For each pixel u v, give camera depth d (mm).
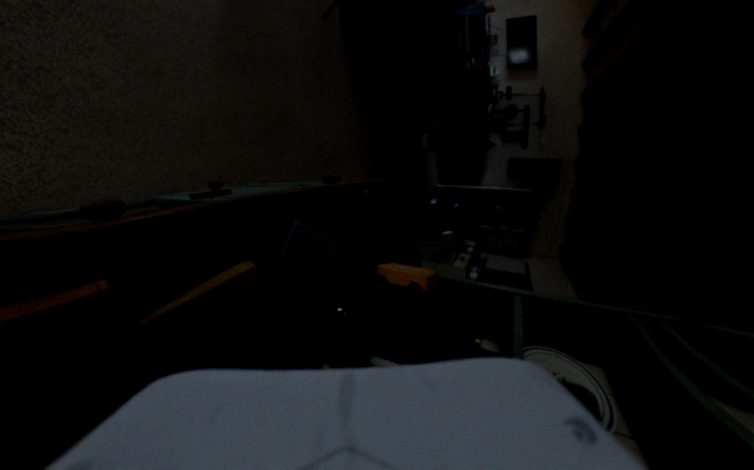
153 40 610
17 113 441
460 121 1791
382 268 508
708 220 853
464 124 1956
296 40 1138
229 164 965
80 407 121
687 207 946
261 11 919
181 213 180
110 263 135
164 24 624
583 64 2467
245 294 247
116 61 548
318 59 1308
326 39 1328
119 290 141
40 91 458
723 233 791
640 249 1117
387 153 2259
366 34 1678
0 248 98
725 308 754
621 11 1540
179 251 182
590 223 2422
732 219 769
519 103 3089
